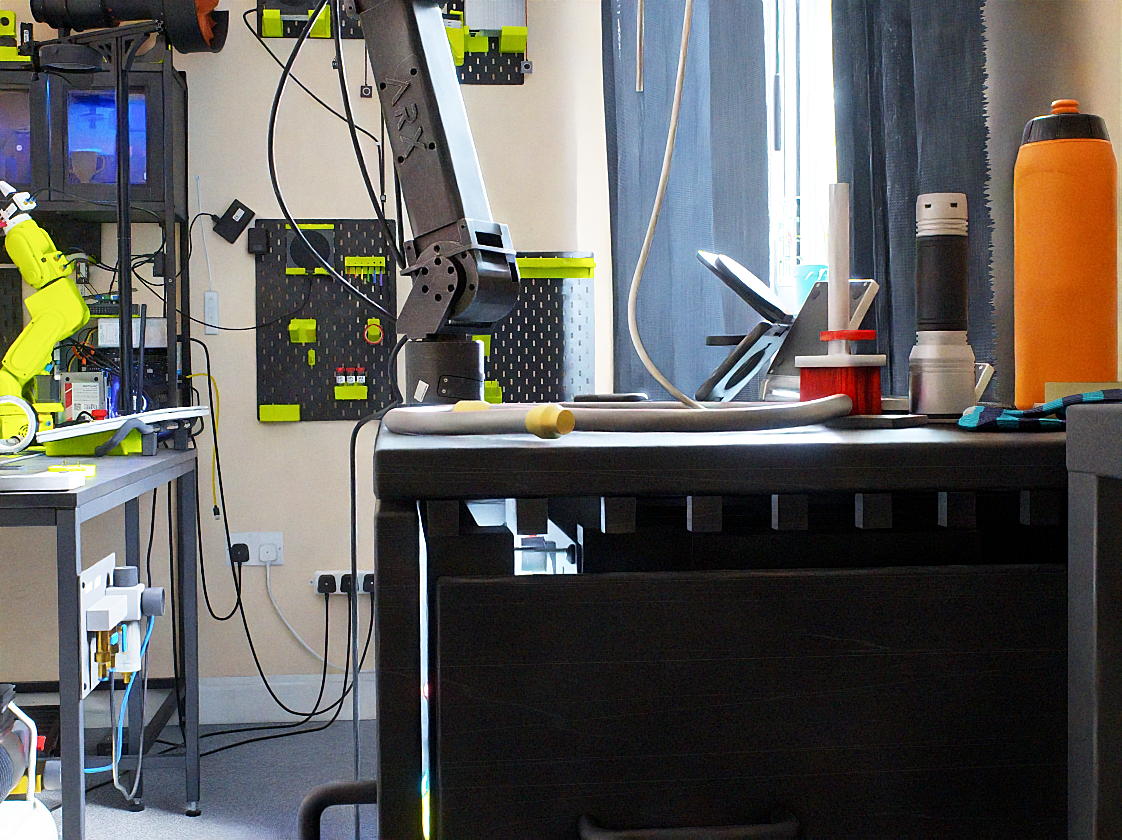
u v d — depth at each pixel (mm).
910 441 737
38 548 4047
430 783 726
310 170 4094
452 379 1206
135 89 3753
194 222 4066
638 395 1186
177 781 3514
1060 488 743
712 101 2532
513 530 1176
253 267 4086
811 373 1018
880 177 1690
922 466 734
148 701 4074
